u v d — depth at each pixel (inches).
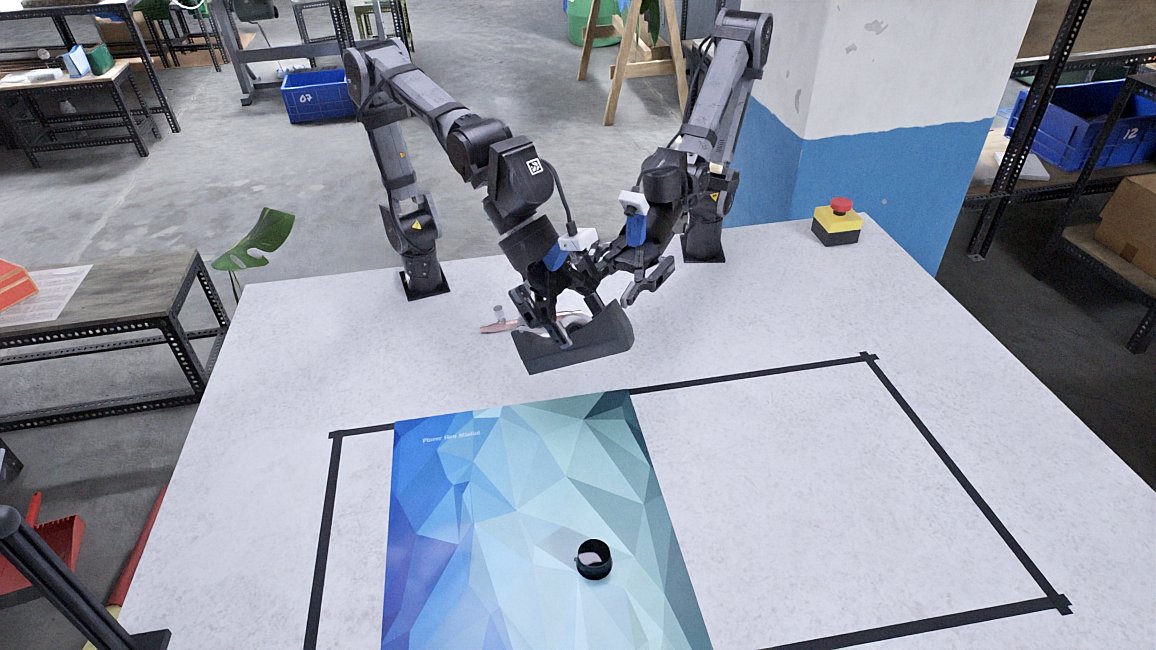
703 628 28.92
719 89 43.19
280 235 85.73
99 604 26.15
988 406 38.44
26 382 95.36
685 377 41.21
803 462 35.77
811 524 32.78
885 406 38.73
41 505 78.35
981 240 110.14
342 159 150.58
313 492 35.36
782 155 72.58
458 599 30.35
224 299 109.62
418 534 33.10
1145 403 84.70
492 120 34.07
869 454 36.03
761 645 28.28
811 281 48.60
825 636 28.49
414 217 45.93
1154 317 88.25
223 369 43.32
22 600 68.92
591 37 178.98
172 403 84.96
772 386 40.33
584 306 47.22
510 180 31.38
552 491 34.84
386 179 43.56
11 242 126.64
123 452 84.34
